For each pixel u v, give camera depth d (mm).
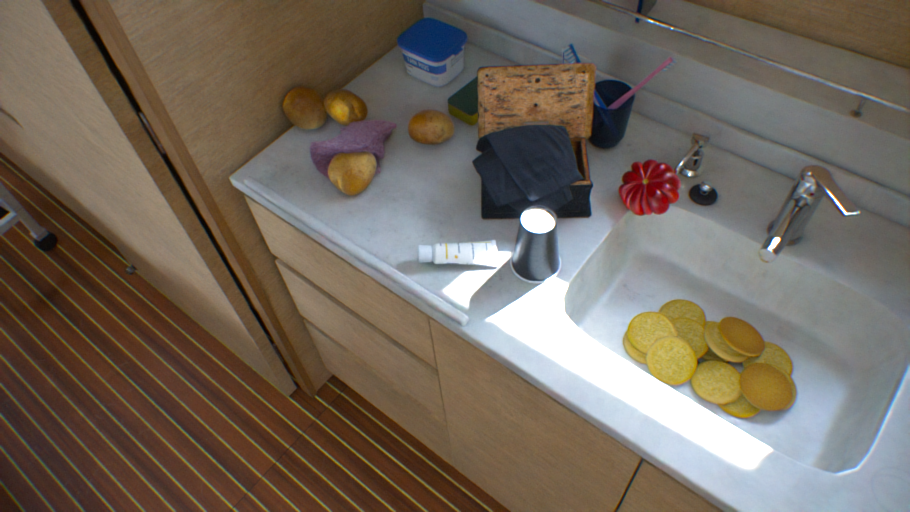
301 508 1694
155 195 1215
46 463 1818
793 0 1061
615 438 870
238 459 1784
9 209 2132
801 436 952
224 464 1779
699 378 1006
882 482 794
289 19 1148
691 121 1140
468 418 1270
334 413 1844
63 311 2123
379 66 1347
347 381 1751
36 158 1990
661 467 839
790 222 908
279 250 1331
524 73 1035
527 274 995
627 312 1096
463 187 1130
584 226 1061
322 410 1852
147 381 1948
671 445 840
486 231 1069
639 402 877
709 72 1067
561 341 940
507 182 1025
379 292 1113
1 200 2082
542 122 1213
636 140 1167
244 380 1926
